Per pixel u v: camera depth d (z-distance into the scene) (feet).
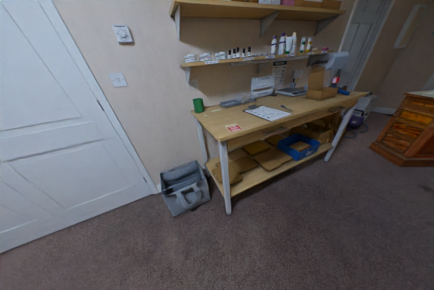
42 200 3.457
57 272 3.152
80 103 2.926
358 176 4.791
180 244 3.430
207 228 3.710
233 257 3.104
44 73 2.499
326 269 2.794
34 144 2.889
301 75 5.219
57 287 2.922
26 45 2.272
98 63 2.728
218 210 4.141
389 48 7.287
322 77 4.000
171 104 3.721
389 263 2.788
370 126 7.835
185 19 2.997
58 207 3.708
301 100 3.892
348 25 5.145
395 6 5.881
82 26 2.420
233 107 3.887
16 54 2.271
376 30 6.215
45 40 2.323
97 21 2.467
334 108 3.763
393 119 5.181
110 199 4.282
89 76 2.728
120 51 2.785
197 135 4.563
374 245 3.066
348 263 2.843
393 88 8.587
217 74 3.885
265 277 2.771
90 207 4.116
